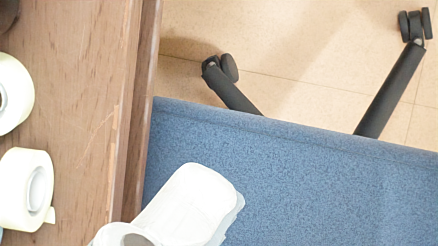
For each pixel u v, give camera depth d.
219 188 0.138
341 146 0.831
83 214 0.569
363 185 0.828
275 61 1.288
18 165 0.518
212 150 0.853
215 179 0.140
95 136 0.546
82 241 0.576
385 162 0.825
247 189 0.854
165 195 0.131
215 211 0.133
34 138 0.558
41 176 0.547
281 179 0.842
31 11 0.527
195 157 0.859
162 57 1.330
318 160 0.833
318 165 0.833
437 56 1.227
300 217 0.847
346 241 0.848
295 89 1.296
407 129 1.275
